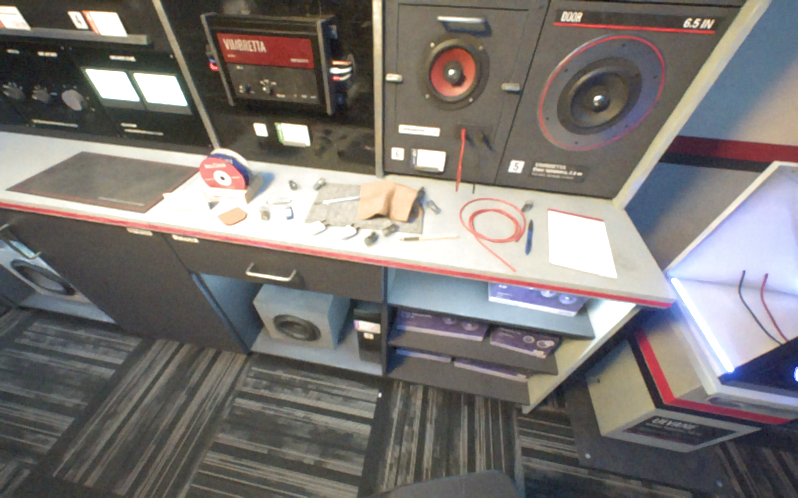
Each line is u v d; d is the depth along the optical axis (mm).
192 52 792
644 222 1222
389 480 1124
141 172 934
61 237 950
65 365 1404
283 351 1369
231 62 739
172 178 914
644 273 684
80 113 990
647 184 1113
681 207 1150
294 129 876
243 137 944
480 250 726
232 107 880
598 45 629
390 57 716
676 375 931
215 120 920
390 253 713
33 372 1378
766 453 1209
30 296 1553
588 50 637
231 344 1312
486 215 823
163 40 784
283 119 876
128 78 860
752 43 801
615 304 792
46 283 1468
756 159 990
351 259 741
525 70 684
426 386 1369
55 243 983
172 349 1470
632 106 692
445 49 680
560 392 1362
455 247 731
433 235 761
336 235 753
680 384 913
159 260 938
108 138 1047
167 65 824
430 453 1187
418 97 767
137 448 1180
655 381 1006
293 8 683
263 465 1149
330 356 1357
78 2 758
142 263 970
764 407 869
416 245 734
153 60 822
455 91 745
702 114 931
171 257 913
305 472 1136
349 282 835
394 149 876
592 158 792
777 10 751
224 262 879
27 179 895
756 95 875
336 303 1288
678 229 1216
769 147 959
